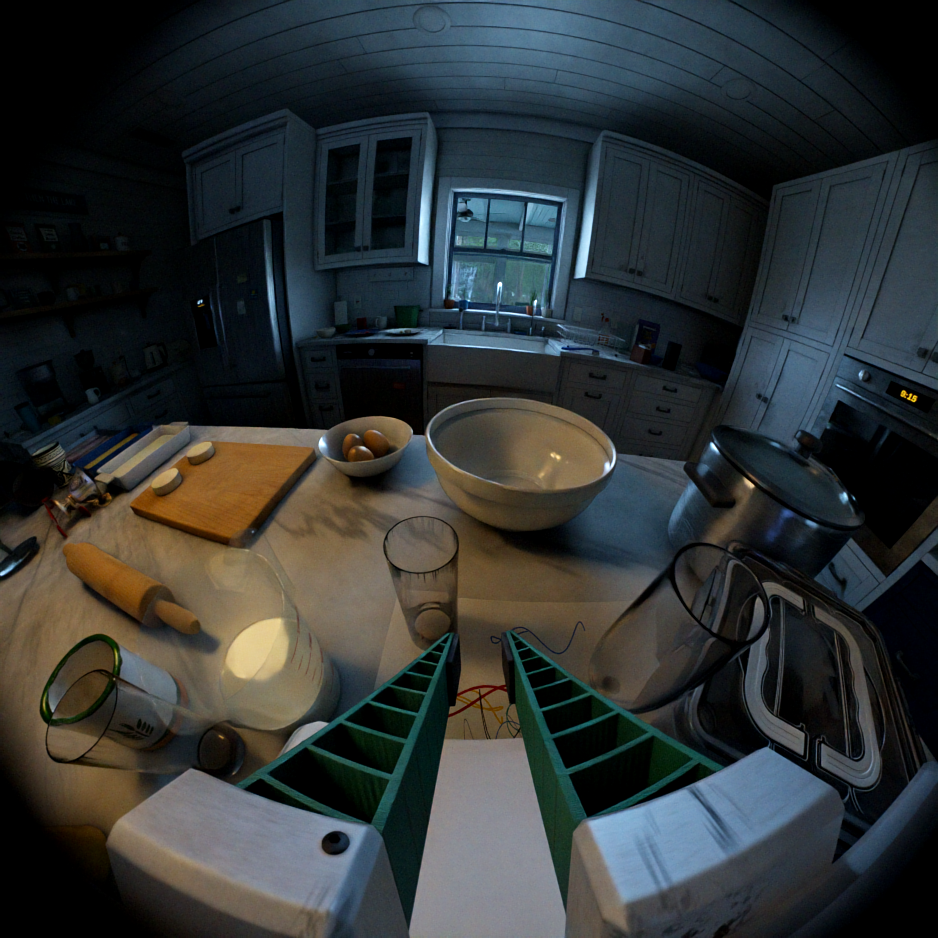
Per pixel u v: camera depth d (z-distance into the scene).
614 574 0.353
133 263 0.940
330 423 2.011
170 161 0.752
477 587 0.327
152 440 0.475
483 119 1.160
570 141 1.250
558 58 0.582
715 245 1.352
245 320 1.311
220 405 1.643
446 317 2.125
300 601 0.275
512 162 1.390
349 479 0.470
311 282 1.591
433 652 0.084
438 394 1.884
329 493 0.435
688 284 1.558
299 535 0.355
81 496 0.246
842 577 0.697
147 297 1.137
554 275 1.931
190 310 1.200
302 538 0.351
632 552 0.386
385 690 0.055
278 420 1.732
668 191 1.191
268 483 0.403
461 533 0.396
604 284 1.891
